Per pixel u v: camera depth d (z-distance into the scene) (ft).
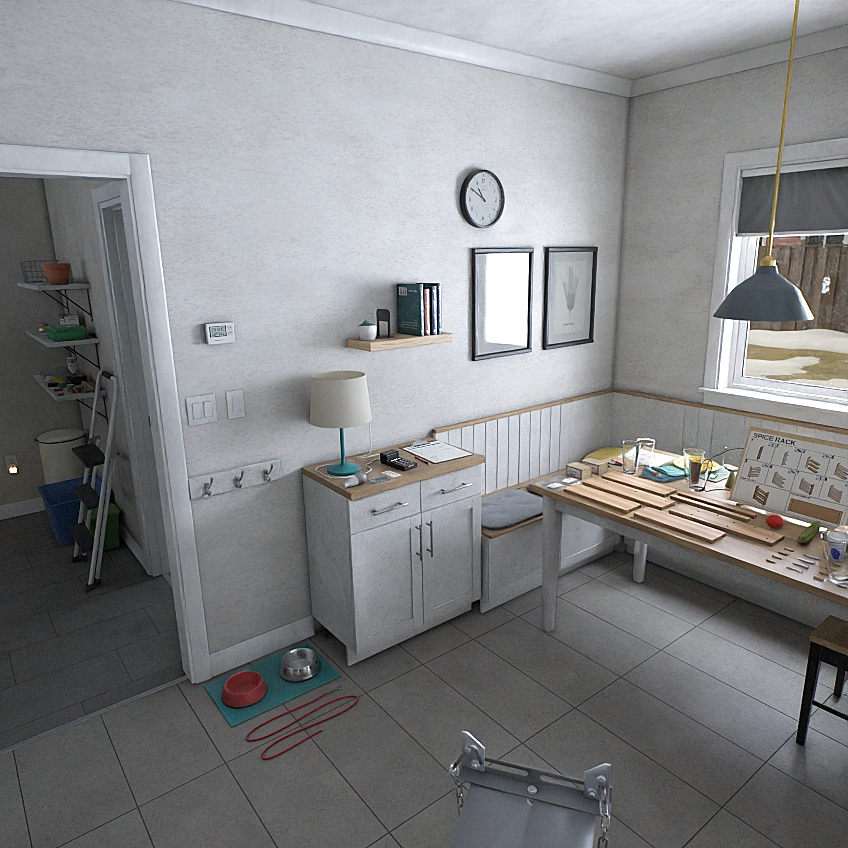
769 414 11.250
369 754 7.701
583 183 12.056
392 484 8.789
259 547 9.296
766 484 8.437
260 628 9.566
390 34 8.921
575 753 7.647
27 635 10.311
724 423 11.890
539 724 8.130
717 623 10.232
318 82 8.513
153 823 6.821
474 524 10.058
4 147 6.549
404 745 7.830
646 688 8.753
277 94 8.210
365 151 9.133
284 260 8.695
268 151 8.278
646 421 13.239
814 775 7.255
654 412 13.052
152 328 7.778
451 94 9.849
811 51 9.824
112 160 7.167
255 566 9.315
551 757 7.595
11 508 15.070
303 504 9.616
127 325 11.005
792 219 10.535
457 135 10.065
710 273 11.704
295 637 9.942
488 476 11.858
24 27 6.506
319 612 9.860
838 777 7.221
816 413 10.636
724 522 7.992
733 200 11.130
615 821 6.726
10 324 14.398
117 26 6.998
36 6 6.533
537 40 9.684
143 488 11.696
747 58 10.486
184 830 6.729
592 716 8.248
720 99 11.042
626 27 9.201
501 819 3.935
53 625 10.585
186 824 6.800
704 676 8.972
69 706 8.650
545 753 7.657
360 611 8.967
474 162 10.373
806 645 9.619
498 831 3.854
